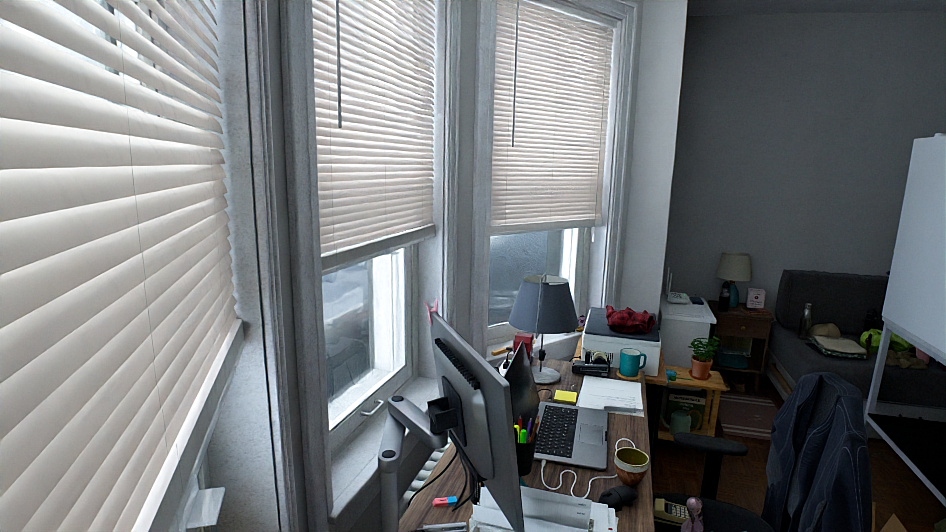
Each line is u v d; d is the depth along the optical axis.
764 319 3.440
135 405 0.344
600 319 2.345
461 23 1.894
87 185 0.287
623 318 2.158
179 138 0.486
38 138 0.237
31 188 0.228
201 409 0.495
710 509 1.666
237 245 0.769
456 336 0.995
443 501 1.210
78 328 0.275
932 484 2.138
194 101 0.553
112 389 0.309
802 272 3.505
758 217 3.715
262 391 0.827
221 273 0.673
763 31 3.466
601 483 1.307
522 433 1.318
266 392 0.830
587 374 1.996
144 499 0.345
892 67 3.277
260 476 0.856
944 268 2.182
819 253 3.638
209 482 0.823
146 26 0.394
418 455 1.852
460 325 2.164
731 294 3.650
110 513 0.291
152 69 0.427
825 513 1.158
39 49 0.241
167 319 0.437
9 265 0.204
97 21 0.299
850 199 3.510
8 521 0.194
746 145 3.644
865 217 3.503
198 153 0.577
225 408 0.814
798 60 3.438
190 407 0.482
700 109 3.688
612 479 1.325
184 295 0.483
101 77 0.313
